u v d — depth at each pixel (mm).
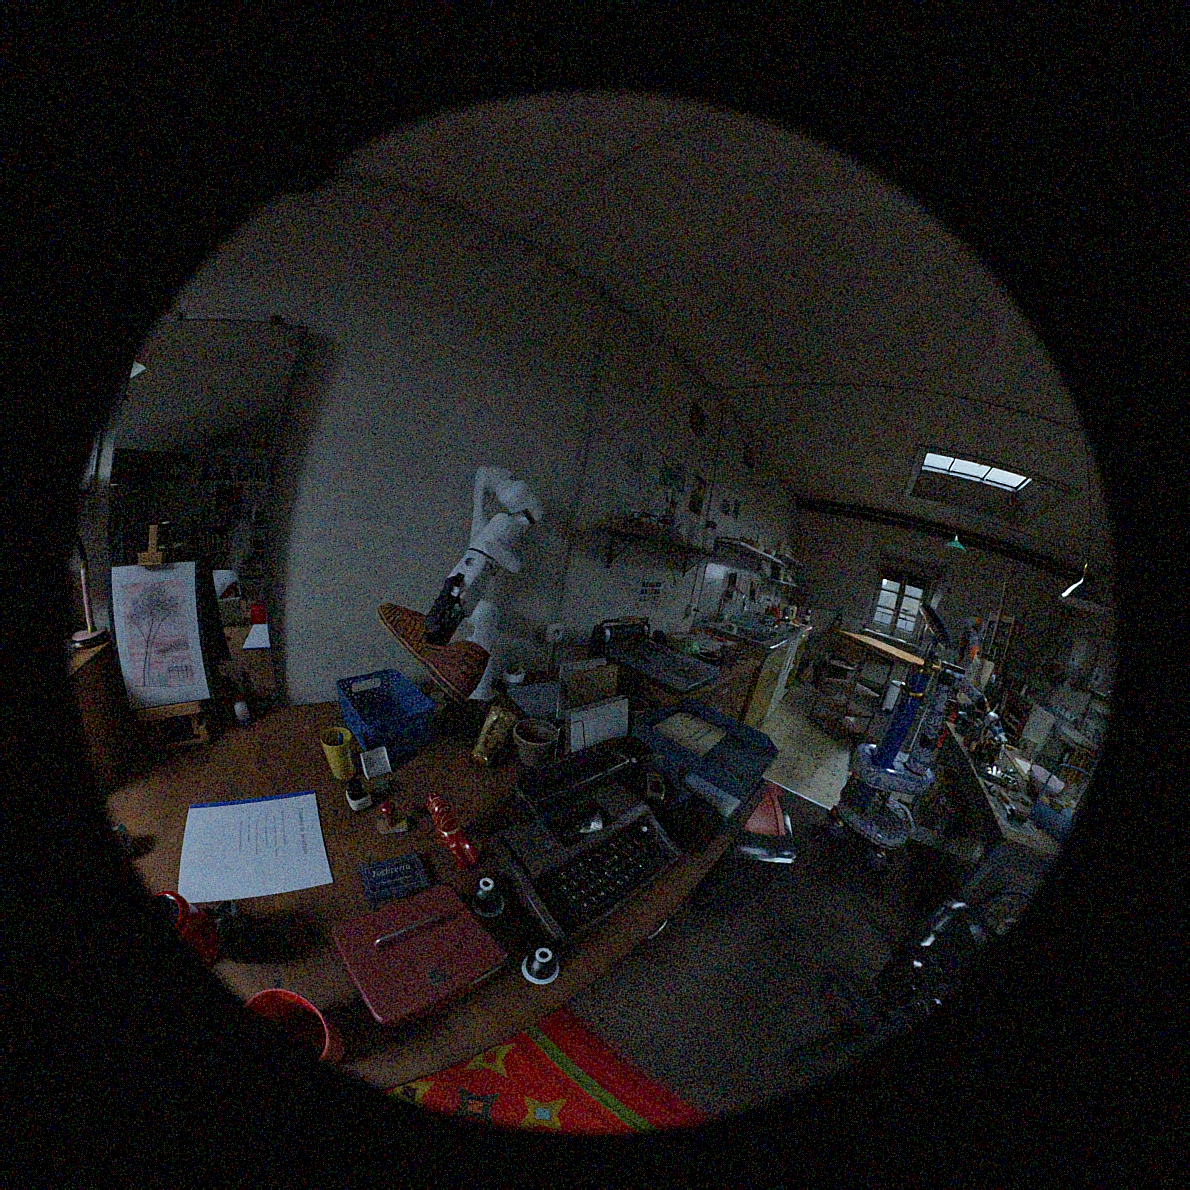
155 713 279
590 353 1082
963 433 902
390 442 740
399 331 619
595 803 597
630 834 551
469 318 735
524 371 937
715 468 1945
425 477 847
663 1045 374
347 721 709
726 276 751
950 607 2672
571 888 429
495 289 737
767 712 2593
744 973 612
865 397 1159
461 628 1074
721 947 741
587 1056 339
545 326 914
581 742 797
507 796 642
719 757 741
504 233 632
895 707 1142
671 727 854
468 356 791
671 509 1565
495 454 979
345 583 765
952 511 1864
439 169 293
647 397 1369
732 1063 269
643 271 829
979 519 1646
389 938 213
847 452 1898
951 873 727
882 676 3652
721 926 838
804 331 901
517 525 631
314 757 553
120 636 213
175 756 301
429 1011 160
